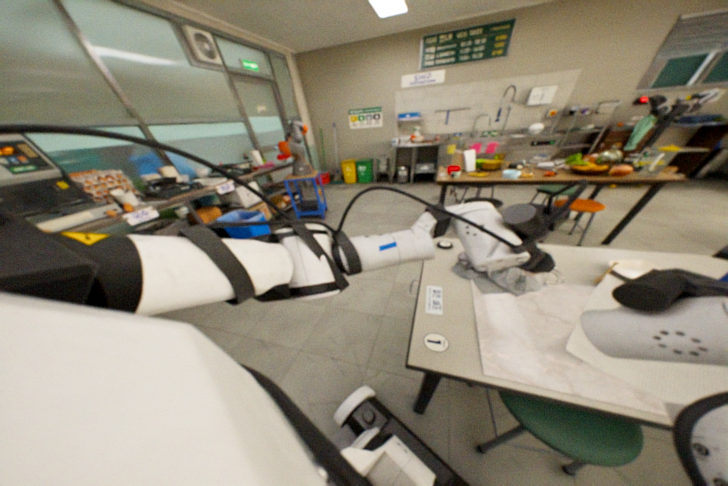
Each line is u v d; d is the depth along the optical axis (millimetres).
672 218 2342
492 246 281
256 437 59
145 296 162
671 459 798
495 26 3010
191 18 2301
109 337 59
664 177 1570
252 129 3309
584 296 665
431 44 3299
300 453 102
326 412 1013
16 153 1282
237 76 2954
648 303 205
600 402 430
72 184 1519
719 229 2087
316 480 91
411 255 310
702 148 3069
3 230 113
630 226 2265
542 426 594
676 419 136
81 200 1551
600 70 3037
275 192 3020
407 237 311
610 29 2781
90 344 55
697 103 2604
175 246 187
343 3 2436
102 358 53
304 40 3381
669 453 811
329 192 4294
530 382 469
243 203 2486
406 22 3065
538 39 2995
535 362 505
